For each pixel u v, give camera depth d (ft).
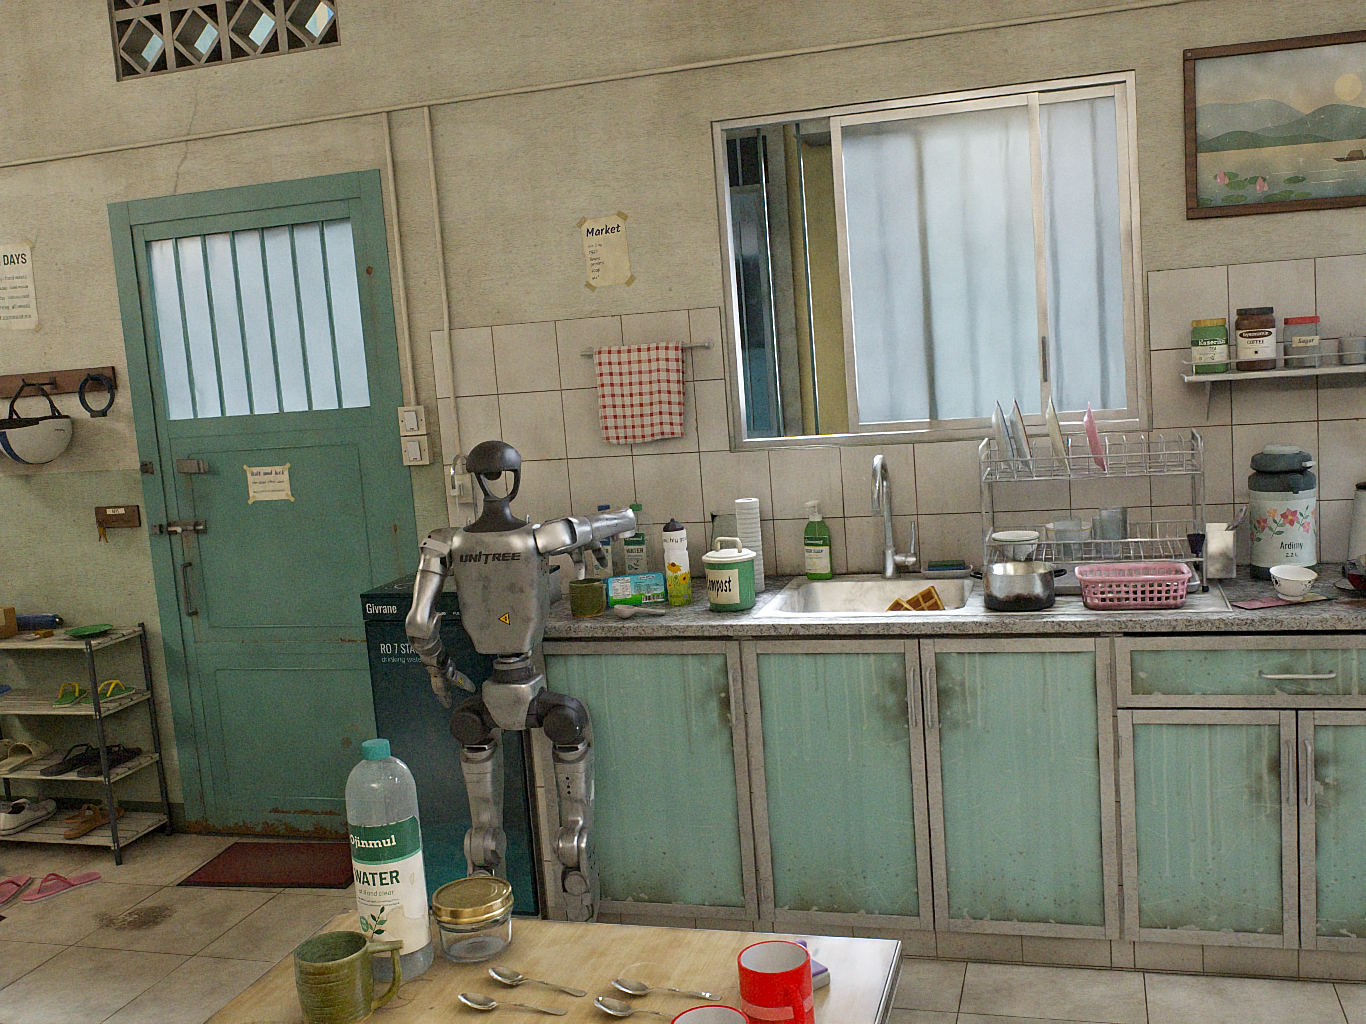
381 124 12.712
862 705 10.208
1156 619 9.432
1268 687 9.325
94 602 14.490
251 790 14.269
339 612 13.636
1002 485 11.508
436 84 12.494
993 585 9.994
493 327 12.651
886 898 10.376
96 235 13.808
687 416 12.229
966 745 10.021
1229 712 9.428
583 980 5.334
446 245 12.699
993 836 10.062
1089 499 11.317
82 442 14.232
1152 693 9.558
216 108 13.194
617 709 10.800
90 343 14.021
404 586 11.611
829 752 10.338
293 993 5.407
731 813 10.646
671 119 11.904
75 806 14.977
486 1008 5.157
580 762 10.154
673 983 5.252
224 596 14.011
